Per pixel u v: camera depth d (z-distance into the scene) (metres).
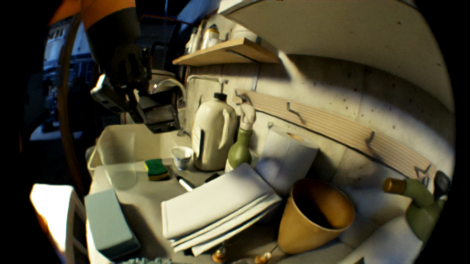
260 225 0.294
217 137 0.446
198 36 0.615
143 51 0.161
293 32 0.220
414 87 0.098
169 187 0.354
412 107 0.114
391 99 0.164
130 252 0.128
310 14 0.137
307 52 0.303
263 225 0.295
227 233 0.200
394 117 0.162
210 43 0.494
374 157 0.197
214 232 0.194
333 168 0.296
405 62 0.078
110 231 0.119
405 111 0.134
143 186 0.318
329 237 0.135
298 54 0.346
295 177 0.253
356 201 0.234
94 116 1.351
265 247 0.230
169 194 0.328
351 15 0.089
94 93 0.085
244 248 0.224
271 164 0.267
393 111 0.163
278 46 0.331
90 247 0.071
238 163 0.353
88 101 1.451
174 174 0.417
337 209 0.212
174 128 0.238
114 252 0.096
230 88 0.602
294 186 0.244
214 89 0.705
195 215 0.212
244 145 0.363
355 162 0.249
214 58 0.526
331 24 0.137
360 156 0.239
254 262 0.182
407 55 0.061
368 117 0.220
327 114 0.289
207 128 0.424
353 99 0.247
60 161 0.702
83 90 1.375
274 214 0.286
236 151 0.368
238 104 0.568
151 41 1.238
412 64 0.063
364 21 0.082
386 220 0.144
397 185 0.055
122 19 0.070
